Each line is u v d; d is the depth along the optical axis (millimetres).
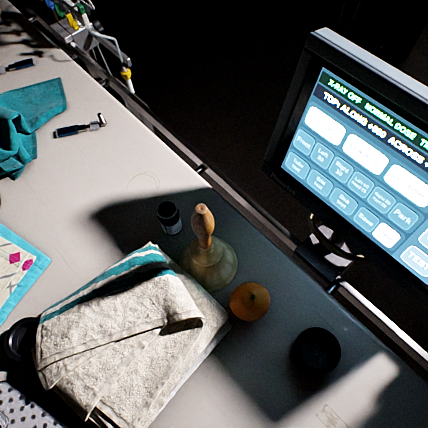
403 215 416
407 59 1493
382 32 1921
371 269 1351
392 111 372
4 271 523
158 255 484
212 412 446
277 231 582
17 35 774
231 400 451
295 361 469
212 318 463
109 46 772
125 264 482
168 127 674
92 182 602
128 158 621
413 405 442
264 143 1625
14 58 743
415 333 1245
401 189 403
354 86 389
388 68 373
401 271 454
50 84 703
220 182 633
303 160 483
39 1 1033
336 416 440
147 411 424
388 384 453
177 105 1744
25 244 547
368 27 1942
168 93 1780
